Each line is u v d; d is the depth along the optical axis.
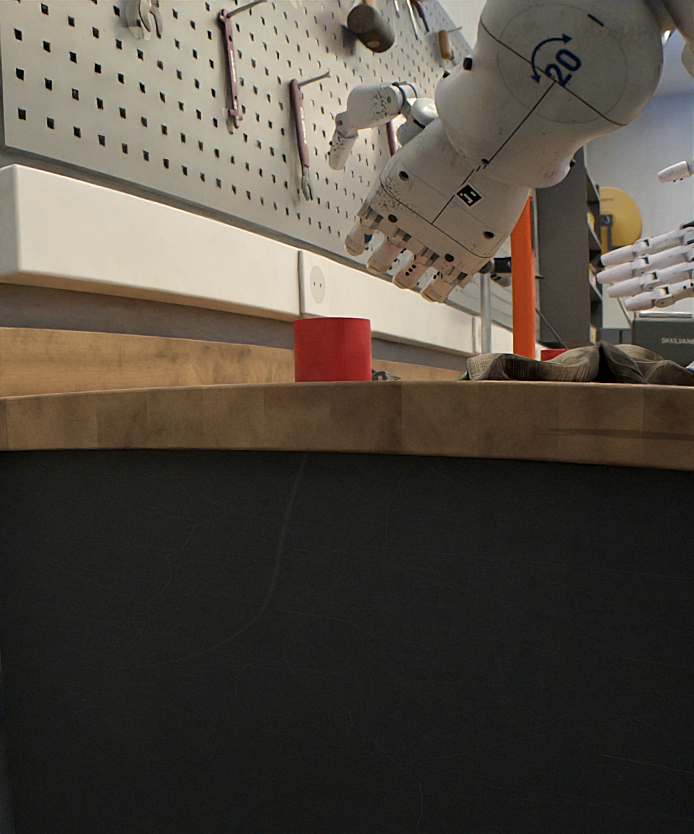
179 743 0.606
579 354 0.534
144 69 0.766
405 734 0.490
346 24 1.153
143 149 0.782
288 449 0.467
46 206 0.635
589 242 2.856
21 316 0.706
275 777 0.559
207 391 0.491
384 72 1.299
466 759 0.467
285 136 1.017
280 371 1.055
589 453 0.360
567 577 0.406
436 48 1.550
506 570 0.428
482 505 0.429
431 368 1.598
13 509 0.660
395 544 0.468
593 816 0.421
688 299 4.082
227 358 0.945
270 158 0.990
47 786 0.710
